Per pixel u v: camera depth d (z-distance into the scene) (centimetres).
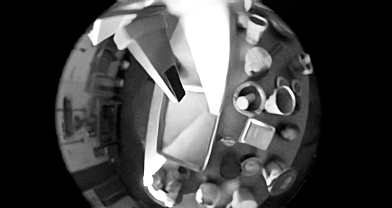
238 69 29.6
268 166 23.8
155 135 44.0
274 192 14.5
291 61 18.1
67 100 71.3
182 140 38.5
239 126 30.5
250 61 19.8
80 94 103.0
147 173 48.9
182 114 38.1
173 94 7.4
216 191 26.9
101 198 108.0
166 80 6.2
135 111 169.9
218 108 5.5
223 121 32.6
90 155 138.3
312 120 52.7
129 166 196.5
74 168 76.0
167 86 6.5
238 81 30.0
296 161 64.3
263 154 26.6
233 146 31.3
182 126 38.3
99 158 168.0
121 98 192.2
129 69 181.1
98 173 163.4
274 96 16.1
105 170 194.5
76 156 92.6
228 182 31.6
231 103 31.4
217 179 33.4
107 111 158.7
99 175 165.6
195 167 35.3
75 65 67.1
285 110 16.7
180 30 37.6
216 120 31.0
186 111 37.5
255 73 22.4
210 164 34.6
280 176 14.7
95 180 143.9
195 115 36.2
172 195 37.6
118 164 227.1
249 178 28.2
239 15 18.9
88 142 136.0
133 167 188.7
